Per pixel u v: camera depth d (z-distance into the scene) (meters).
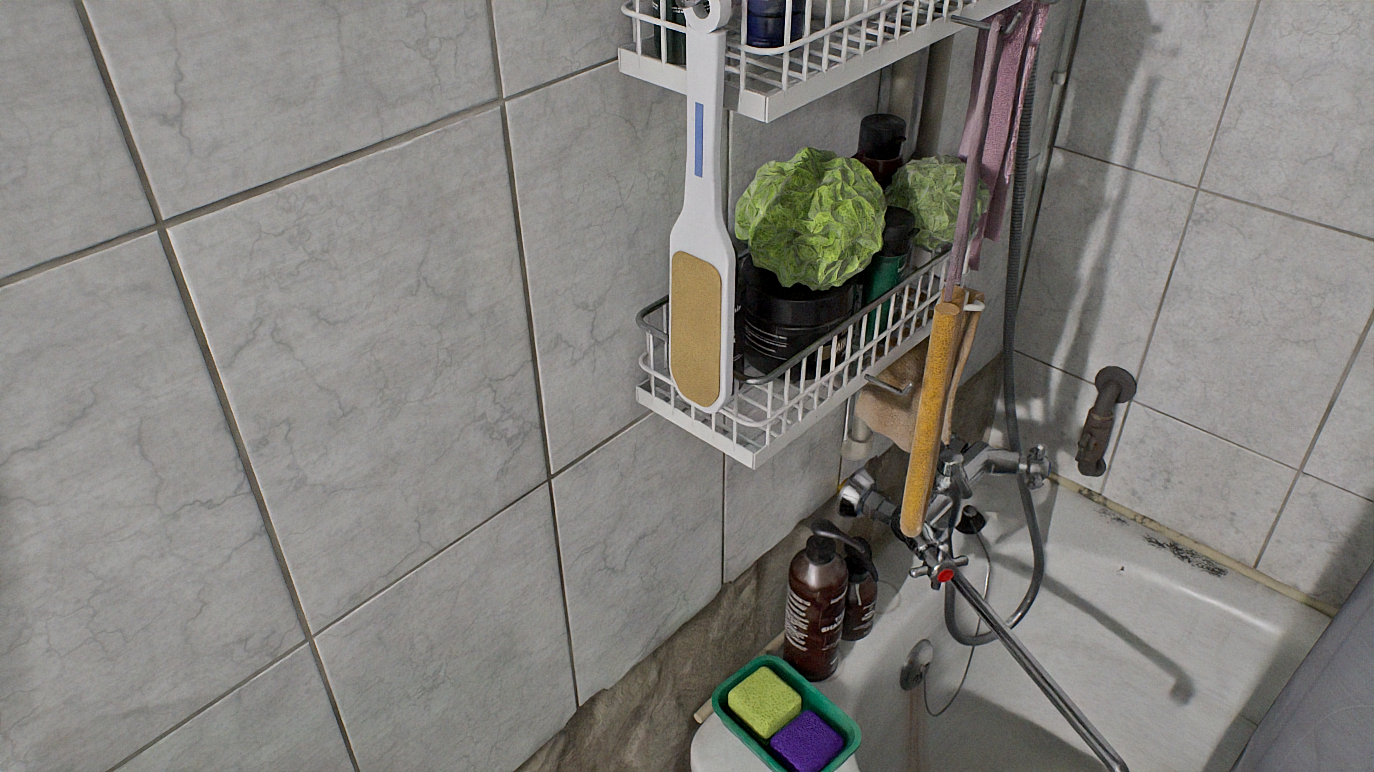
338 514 0.652
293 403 0.592
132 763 0.613
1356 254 1.096
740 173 0.820
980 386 1.455
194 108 0.484
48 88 0.437
